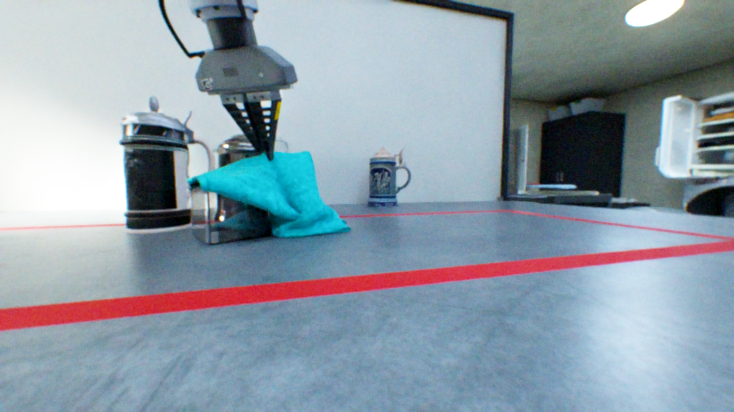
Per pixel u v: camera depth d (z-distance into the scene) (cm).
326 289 16.9
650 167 379.8
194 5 27.4
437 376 9.2
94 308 14.4
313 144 88.0
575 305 14.5
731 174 268.6
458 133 101.2
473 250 26.7
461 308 14.2
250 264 22.3
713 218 50.6
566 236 33.7
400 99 94.5
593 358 10.1
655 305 14.5
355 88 90.2
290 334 11.8
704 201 300.1
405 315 13.5
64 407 8.0
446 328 12.3
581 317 13.2
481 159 104.6
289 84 32.3
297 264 22.3
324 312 13.8
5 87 67.7
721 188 306.6
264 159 38.1
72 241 31.9
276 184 37.9
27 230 40.0
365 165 92.9
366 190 93.6
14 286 17.6
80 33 70.8
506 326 12.4
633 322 12.7
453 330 12.1
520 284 17.6
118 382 9.0
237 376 9.2
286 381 9.0
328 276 19.3
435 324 12.6
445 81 98.4
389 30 91.7
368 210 69.2
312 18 85.2
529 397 8.3
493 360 10.0
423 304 14.7
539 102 461.5
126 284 17.9
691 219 49.3
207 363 9.9
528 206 79.7
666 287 17.0
